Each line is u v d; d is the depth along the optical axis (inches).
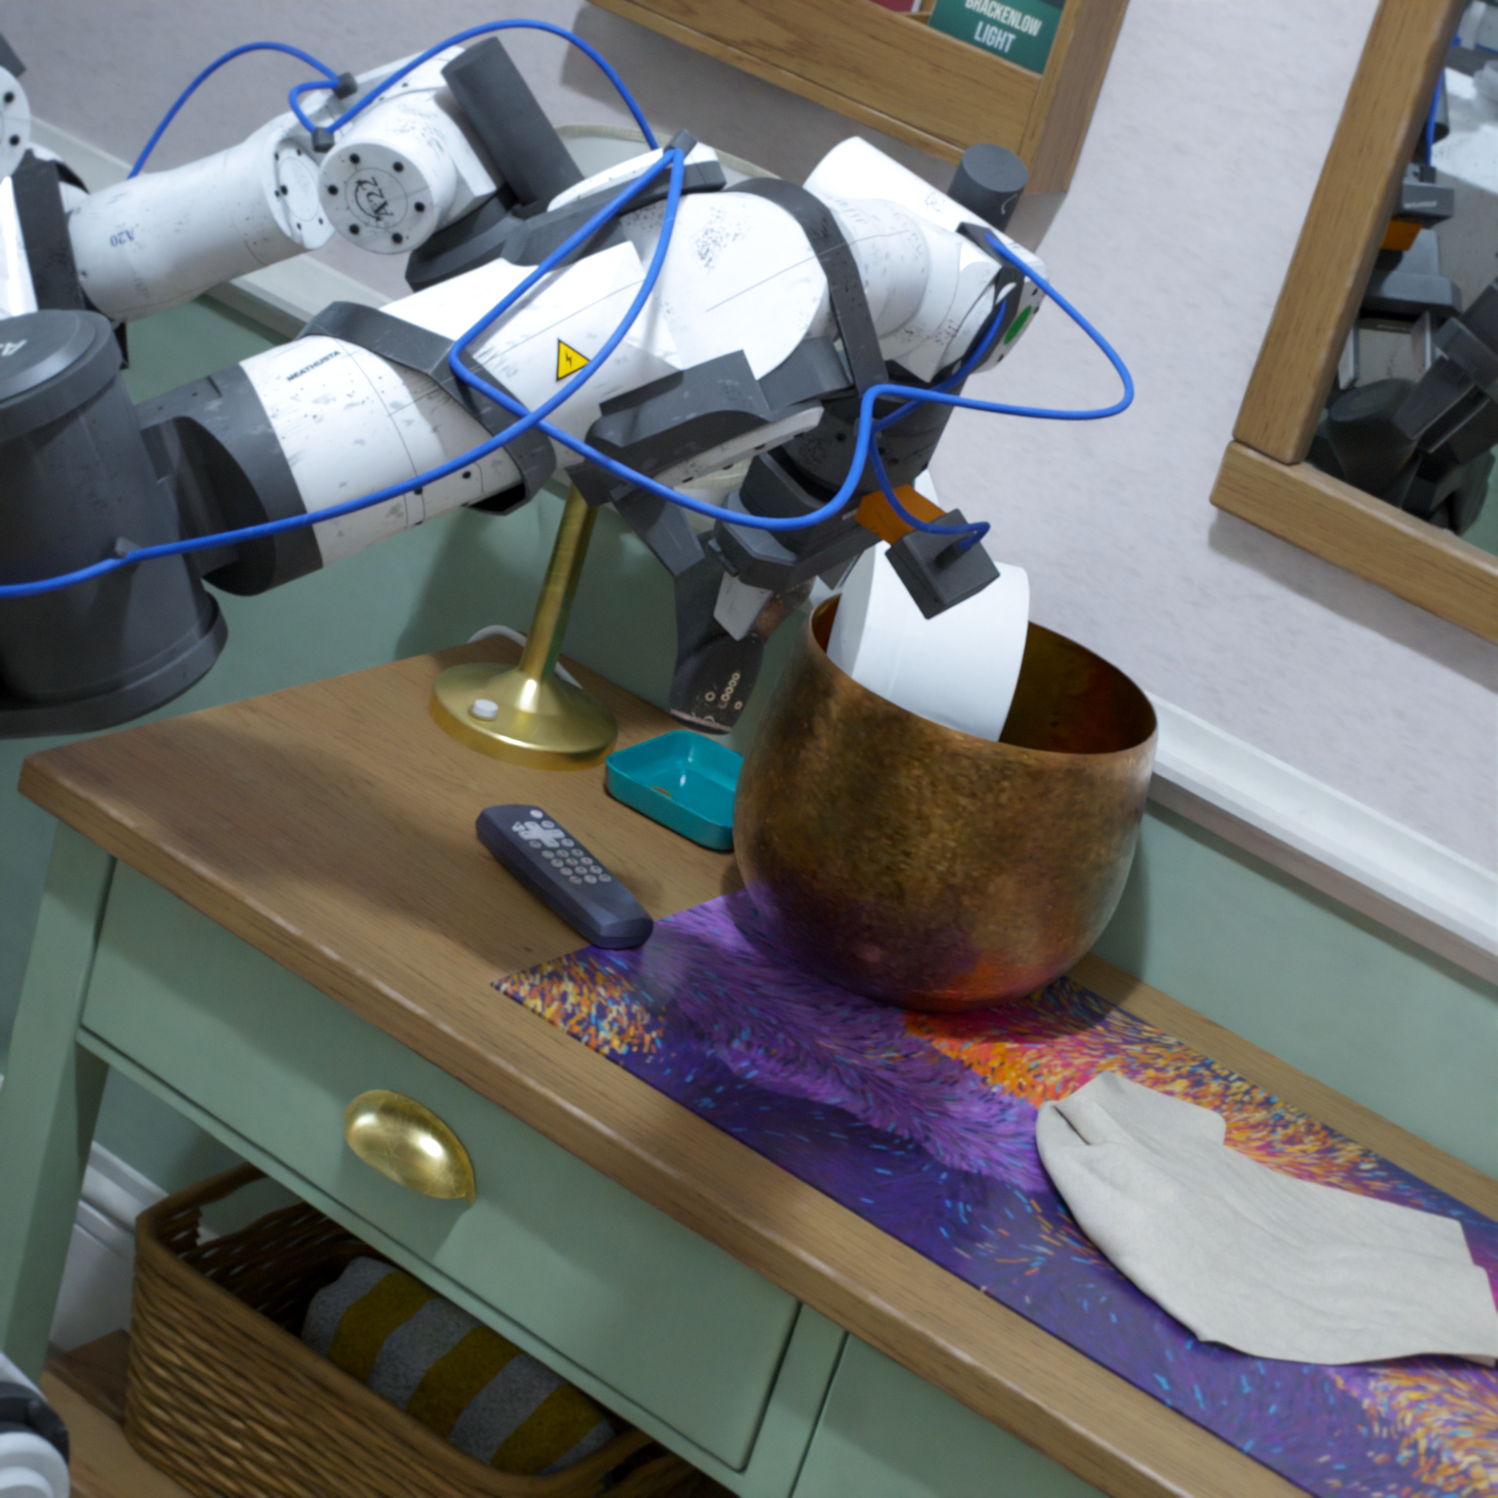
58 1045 88.00
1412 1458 73.90
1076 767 82.30
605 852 89.74
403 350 55.35
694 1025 82.51
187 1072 85.72
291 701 92.61
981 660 82.95
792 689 84.41
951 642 82.87
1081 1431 71.72
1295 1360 76.20
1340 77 84.23
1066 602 91.24
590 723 94.69
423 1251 82.37
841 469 70.16
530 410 55.83
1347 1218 82.70
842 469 70.15
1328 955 88.81
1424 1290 79.35
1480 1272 80.47
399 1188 82.43
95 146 107.60
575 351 55.80
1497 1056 86.65
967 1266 76.08
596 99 96.67
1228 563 88.39
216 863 83.32
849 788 82.64
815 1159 78.44
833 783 82.88
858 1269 74.95
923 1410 75.03
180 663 55.62
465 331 55.65
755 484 71.87
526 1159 80.03
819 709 83.28
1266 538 87.67
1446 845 86.41
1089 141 88.39
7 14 108.75
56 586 53.97
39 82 108.48
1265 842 88.68
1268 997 90.01
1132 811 84.60
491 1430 94.30
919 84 88.02
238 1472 91.36
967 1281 75.62
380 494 52.31
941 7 88.50
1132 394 62.51
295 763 89.35
